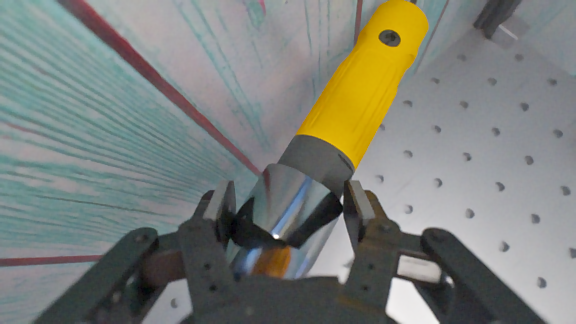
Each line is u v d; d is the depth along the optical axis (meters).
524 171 0.397
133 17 0.114
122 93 0.136
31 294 0.211
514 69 0.433
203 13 0.132
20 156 0.126
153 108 0.155
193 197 0.266
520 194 0.390
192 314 0.084
